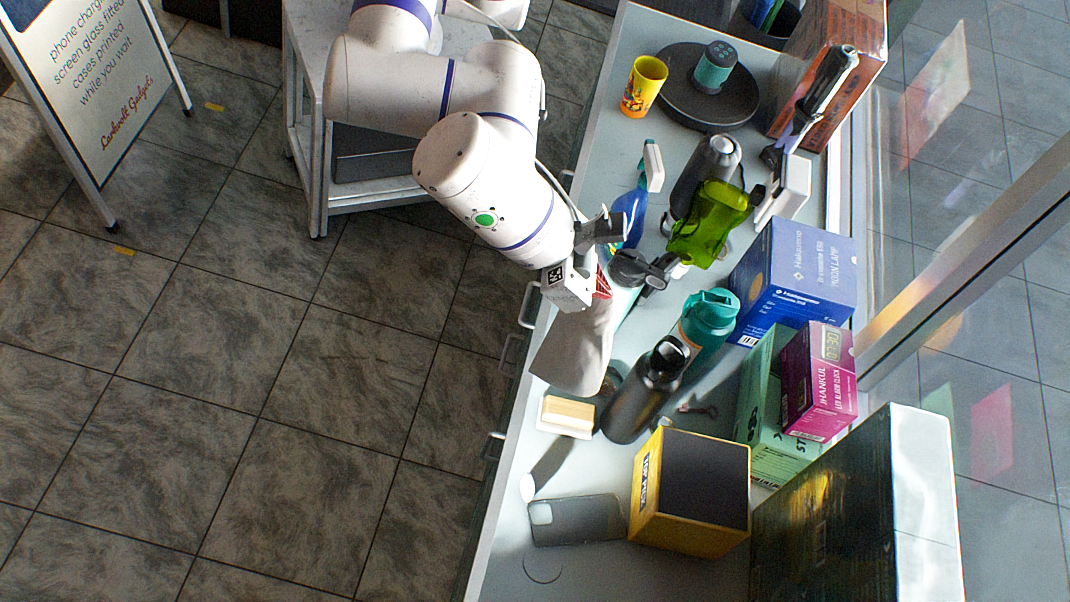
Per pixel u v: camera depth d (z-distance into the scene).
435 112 1.015
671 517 1.376
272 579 1.844
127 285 2.126
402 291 2.300
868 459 1.219
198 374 2.048
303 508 1.938
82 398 1.955
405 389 2.150
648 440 1.504
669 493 1.393
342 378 2.127
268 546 1.878
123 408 1.964
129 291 2.119
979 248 1.425
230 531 1.876
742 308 1.704
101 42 2.021
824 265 1.643
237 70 2.575
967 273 1.476
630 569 1.458
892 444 1.175
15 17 1.756
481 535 1.430
